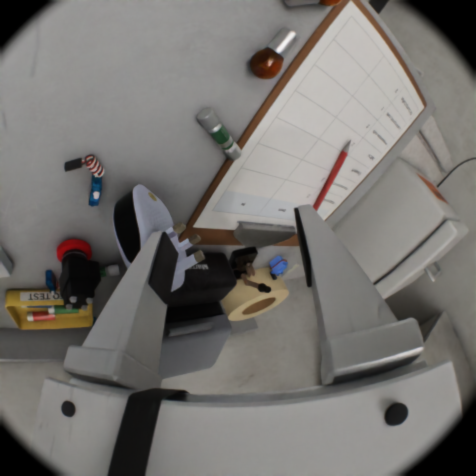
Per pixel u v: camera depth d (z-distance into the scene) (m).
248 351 0.567
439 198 0.401
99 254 0.273
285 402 0.053
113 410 0.059
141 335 0.094
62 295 0.225
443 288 0.688
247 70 0.168
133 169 0.205
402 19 0.667
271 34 0.146
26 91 0.111
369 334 0.061
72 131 0.153
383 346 0.057
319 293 0.080
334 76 0.188
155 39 0.126
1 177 0.147
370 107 0.231
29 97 0.116
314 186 0.315
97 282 0.231
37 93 0.117
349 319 0.070
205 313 0.335
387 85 0.209
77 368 0.075
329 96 0.206
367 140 0.275
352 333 0.064
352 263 0.085
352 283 0.079
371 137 0.273
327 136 0.249
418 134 0.421
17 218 0.184
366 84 0.203
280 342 0.625
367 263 0.468
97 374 0.073
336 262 0.087
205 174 0.242
